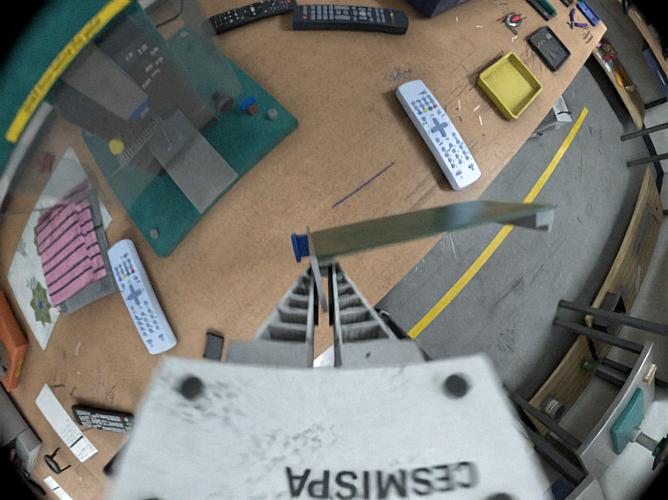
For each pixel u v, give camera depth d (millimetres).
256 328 369
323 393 51
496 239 1296
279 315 100
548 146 1312
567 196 1339
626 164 1414
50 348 331
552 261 1343
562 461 638
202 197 266
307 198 368
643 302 1145
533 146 1300
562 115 985
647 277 1210
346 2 355
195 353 363
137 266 330
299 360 71
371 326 92
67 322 336
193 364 54
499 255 1302
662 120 1097
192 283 358
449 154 359
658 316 954
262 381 53
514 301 1325
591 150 1357
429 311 1278
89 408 332
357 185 372
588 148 1353
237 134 331
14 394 312
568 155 1332
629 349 753
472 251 1285
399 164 376
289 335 92
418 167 379
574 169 1340
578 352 1154
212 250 359
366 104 368
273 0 328
